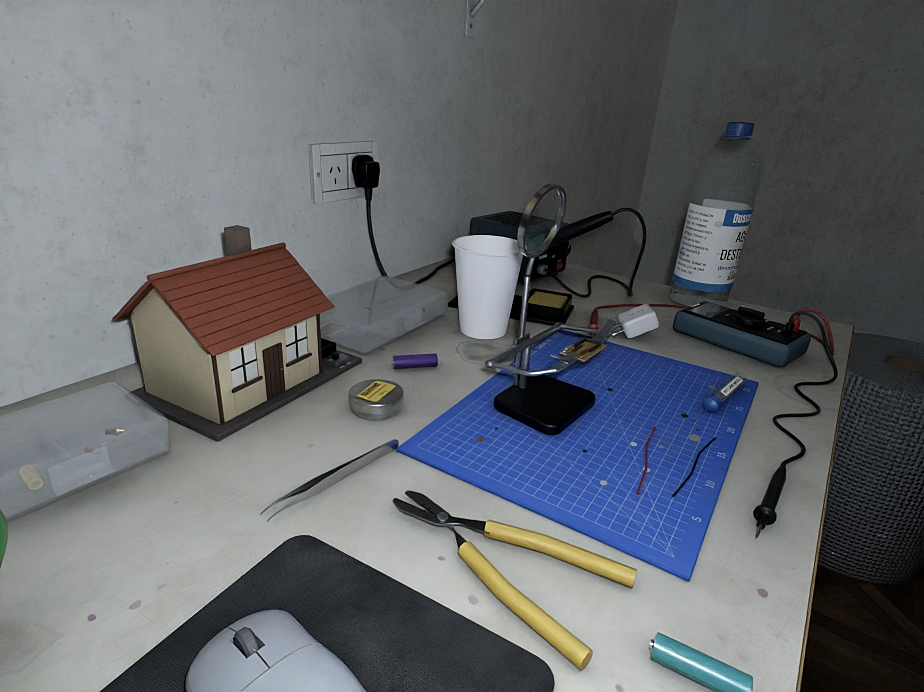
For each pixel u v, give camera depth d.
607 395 0.591
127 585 0.349
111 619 0.328
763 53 1.580
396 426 0.521
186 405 0.514
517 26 1.023
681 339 0.748
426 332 0.721
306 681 0.256
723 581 0.378
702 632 0.342
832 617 1.314
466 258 0.668
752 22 1.573
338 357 0.610
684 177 1.782
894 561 1.388
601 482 0.459
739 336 0.705
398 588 0.351
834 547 1.422
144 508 0.409
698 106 1.702
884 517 1.346
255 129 0.649
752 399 0.603
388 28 0.773
